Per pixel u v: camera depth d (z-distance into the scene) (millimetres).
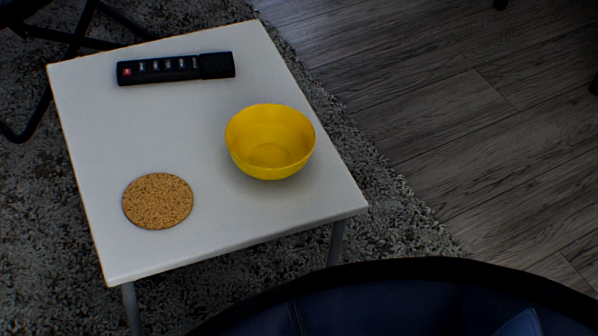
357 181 1650
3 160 1641
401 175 1676
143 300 1432
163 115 1167
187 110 1177
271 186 1087
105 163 1098
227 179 1091
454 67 1942
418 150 1743
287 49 1916
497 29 2060
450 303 791
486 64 1959
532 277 726
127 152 1114
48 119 1722
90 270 1470
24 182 1598
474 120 1819
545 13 2127
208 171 1098
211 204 1059
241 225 1039
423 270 782
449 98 1864
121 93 1194
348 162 1682
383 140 1757
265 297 858
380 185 1646
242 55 1269
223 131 1152
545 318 711
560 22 2104
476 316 760
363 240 1536
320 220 1055
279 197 1074
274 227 1040
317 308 846
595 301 685
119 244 1006
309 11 2060
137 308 1084
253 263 1501
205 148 1127
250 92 1211
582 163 1747
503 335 688
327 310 844
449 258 780
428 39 2011
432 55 1968
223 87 1215
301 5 2076
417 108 1834
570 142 1790
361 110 1818
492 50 1998
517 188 1684
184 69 1210
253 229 1035
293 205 1066
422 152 1740
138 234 1019
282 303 867
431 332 797
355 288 835
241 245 1025
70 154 1106
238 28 1315
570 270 1544
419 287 800
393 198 1626
